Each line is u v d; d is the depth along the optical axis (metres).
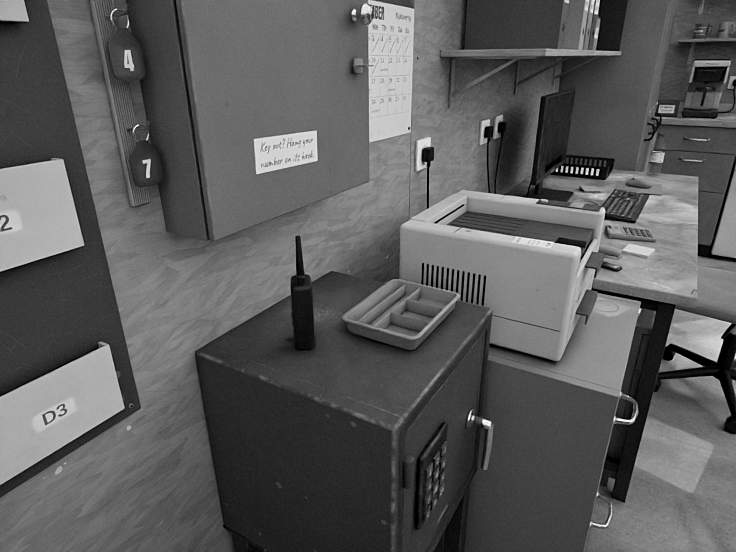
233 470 0.900
